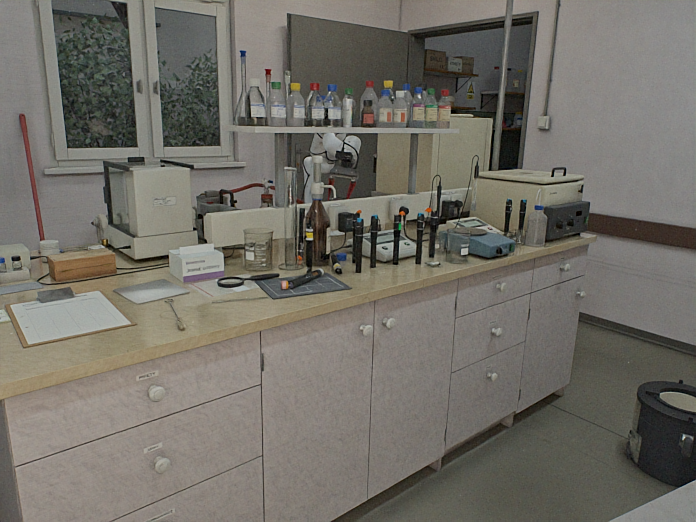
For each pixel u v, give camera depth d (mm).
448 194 2443
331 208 1992
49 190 3041
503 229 2346
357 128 1906
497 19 3749
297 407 1461
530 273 2116
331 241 2143
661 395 2100
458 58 5140
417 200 2323
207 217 1730
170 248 1816
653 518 921
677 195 3048
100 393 1099
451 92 5491
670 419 1920
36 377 994
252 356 1327
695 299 3055
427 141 2464
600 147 3341
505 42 2508
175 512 1277
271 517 1485
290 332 1390
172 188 1776
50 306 1340
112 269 1642
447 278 1741
